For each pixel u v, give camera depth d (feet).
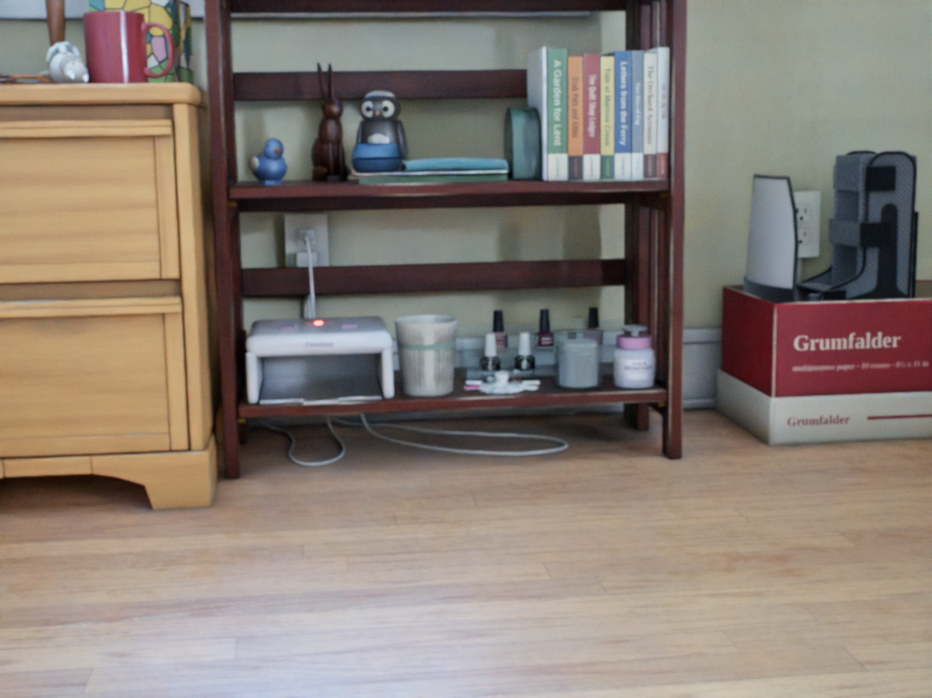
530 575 4.652
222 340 5.937
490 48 7.056
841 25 7.260
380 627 4.177
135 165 5.355
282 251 7.098
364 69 6.996
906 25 7.303
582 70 5.986
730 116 7.268
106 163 5.341
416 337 6.100
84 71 5.523
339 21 6.941
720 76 7.226
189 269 5.439
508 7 6.742
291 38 6.926
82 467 5.498
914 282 6.959
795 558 4.792
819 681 3.712
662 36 6.237
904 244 6.906
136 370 5.488
